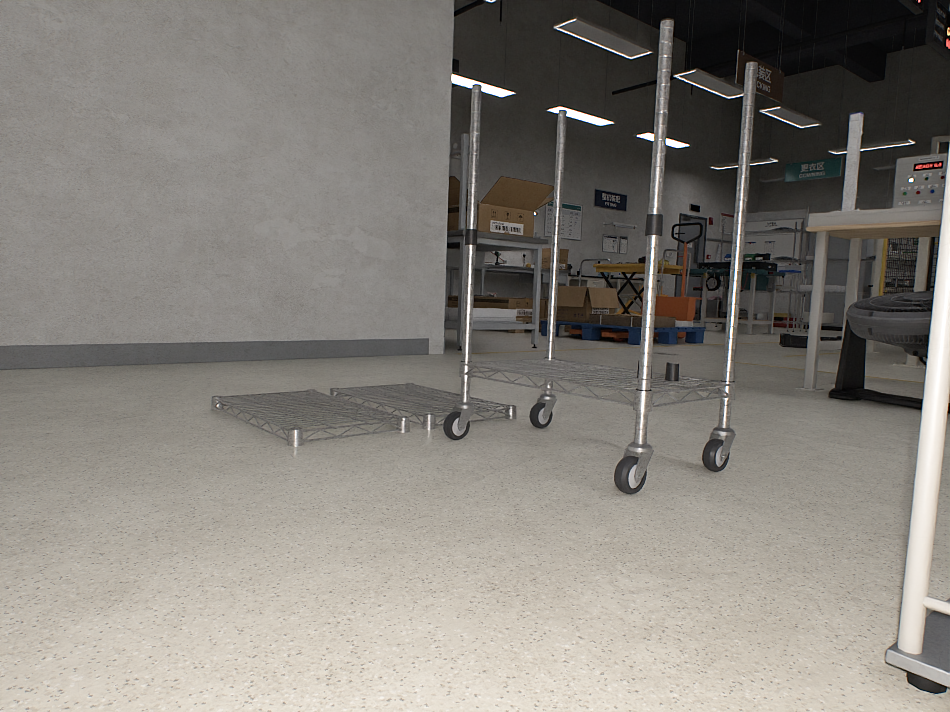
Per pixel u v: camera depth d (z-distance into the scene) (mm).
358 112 3692
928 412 659
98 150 2918
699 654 730
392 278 3937
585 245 11753
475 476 1410
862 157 13604
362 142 3725
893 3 10254
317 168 3571
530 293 11017
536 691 650
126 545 973
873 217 2838
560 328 8250
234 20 3226
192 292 3227
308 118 3512
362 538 1035
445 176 4107
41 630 730
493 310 4754
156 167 3072
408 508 1186
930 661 665
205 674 659
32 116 2756
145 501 1172
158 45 3027
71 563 905
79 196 2890
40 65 2756
